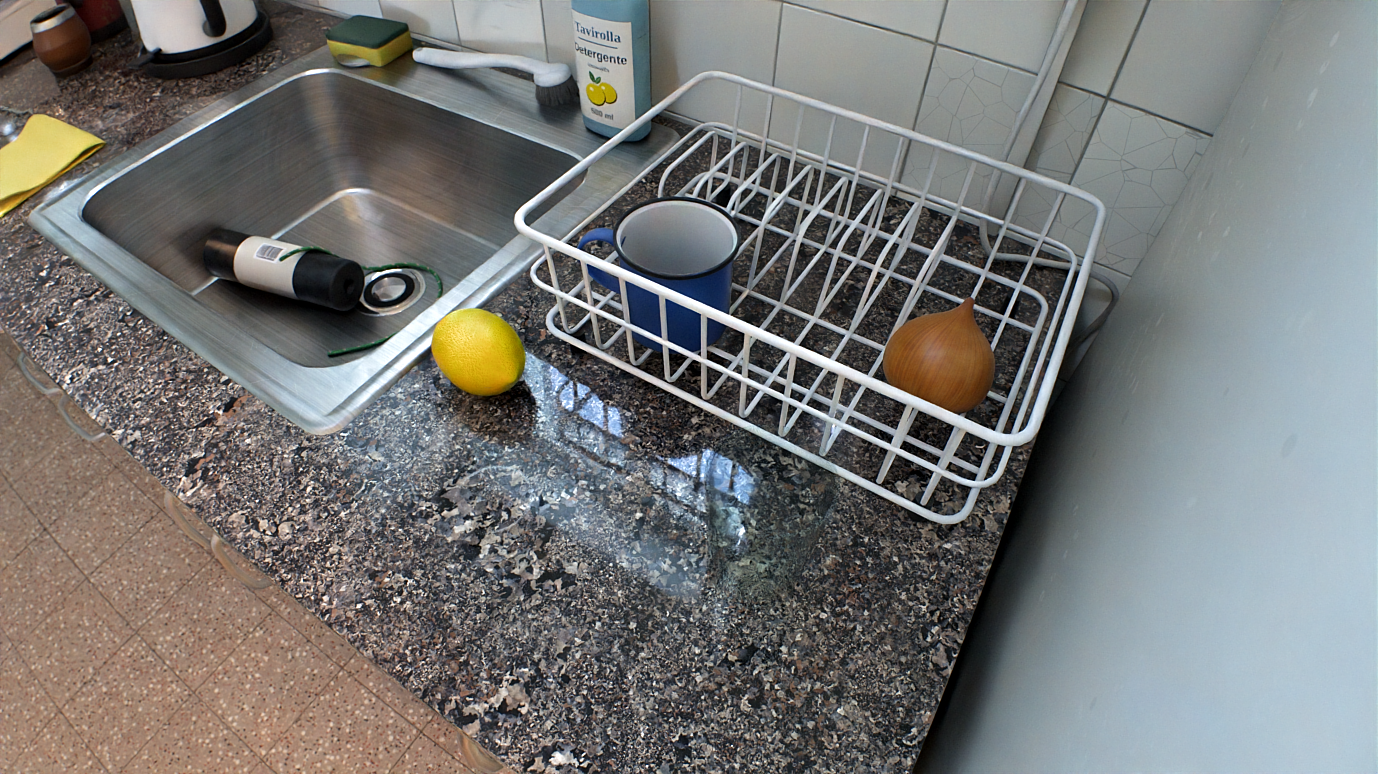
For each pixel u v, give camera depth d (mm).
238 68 859
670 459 487
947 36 581
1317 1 317
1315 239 231
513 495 465
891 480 482
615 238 476
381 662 391
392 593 418
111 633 1237
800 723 378
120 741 1112
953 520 435
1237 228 335
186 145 754
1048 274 630
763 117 732
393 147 882
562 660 396
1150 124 538
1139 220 594
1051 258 645
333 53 864
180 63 827
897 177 697
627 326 468
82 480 1453
